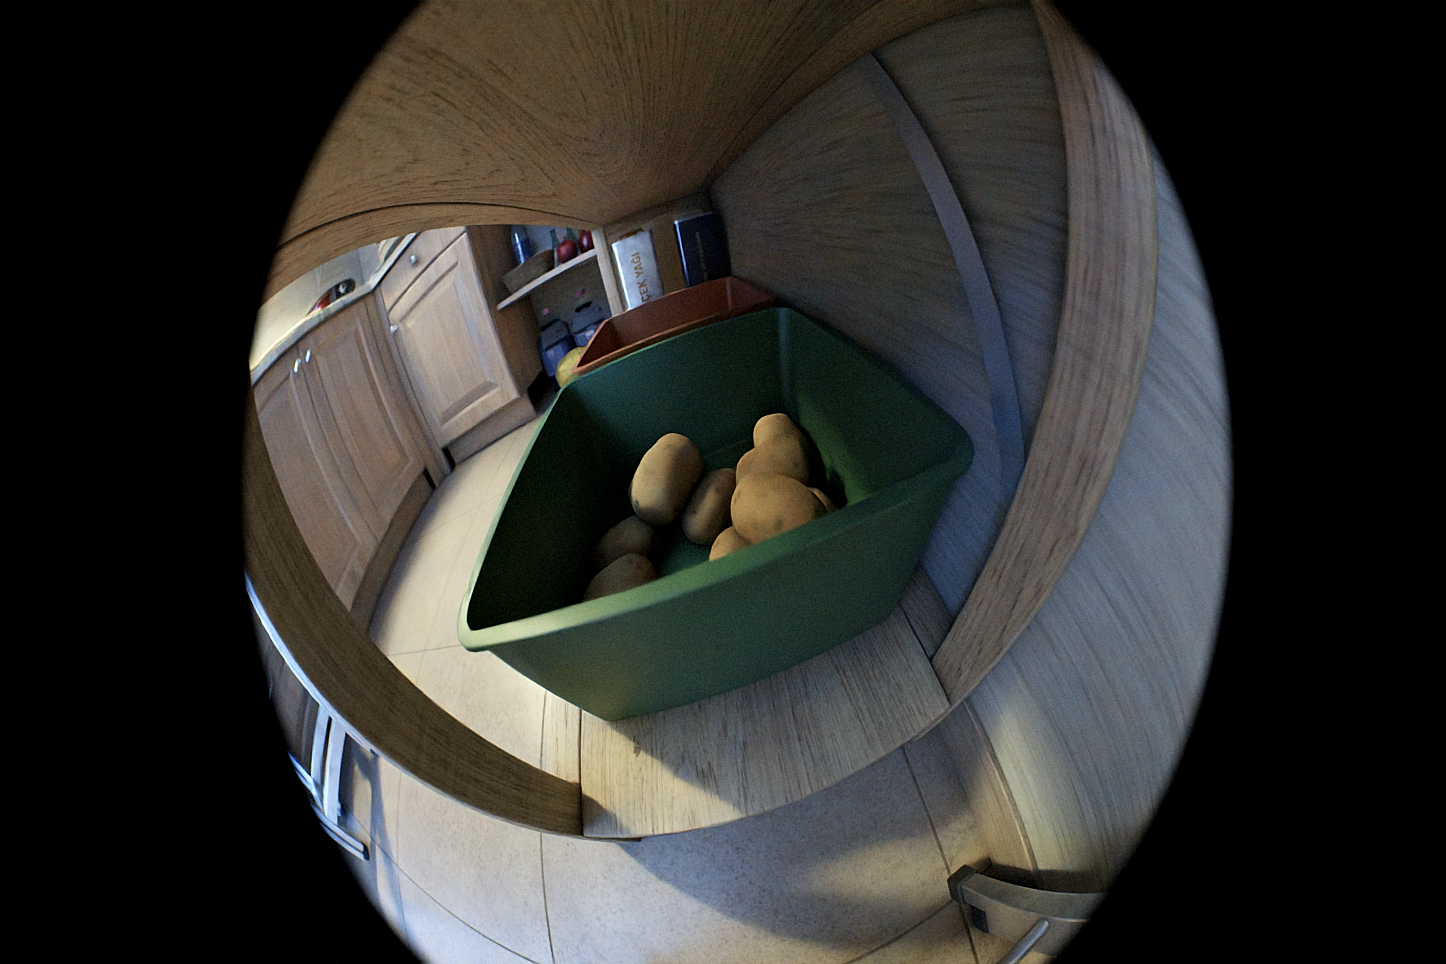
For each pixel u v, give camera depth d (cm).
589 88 11.0
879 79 11.6
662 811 16.5
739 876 19.1
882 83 11.6
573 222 51.5
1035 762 10.5
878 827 19.6
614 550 28.9
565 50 6.5
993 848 11.9
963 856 13.7
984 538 17.5
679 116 21.1
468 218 17.9
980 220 11.0
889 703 18.9
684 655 16.4
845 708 19.7
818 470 37.0
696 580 12.0
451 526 72.4
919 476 13.1
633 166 32.7
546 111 10.9
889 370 20.6
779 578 14.2
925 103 10.1
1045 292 8.6
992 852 11.8
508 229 94.5
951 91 7.9
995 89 5.2
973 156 9.2
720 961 12.3
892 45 9.1
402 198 6.8
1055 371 7.1
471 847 16.5
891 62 10.2
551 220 40.2
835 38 9.8
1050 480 8.3
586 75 9.5
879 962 9.0
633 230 67.2
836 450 31.4
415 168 5.8
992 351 13.1
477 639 11.1
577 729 21.2
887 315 23.4
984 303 12.6
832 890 16.4
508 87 6.5
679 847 21.7
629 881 18.7
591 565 30.6
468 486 88.3
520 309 106.8
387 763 19.1
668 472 30.2
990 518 16.6
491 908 10.9
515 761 12.7
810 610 17.2
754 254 55.8
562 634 11.5
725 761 18.8
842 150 20.2
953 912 9.7
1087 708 6.9
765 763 18.2
